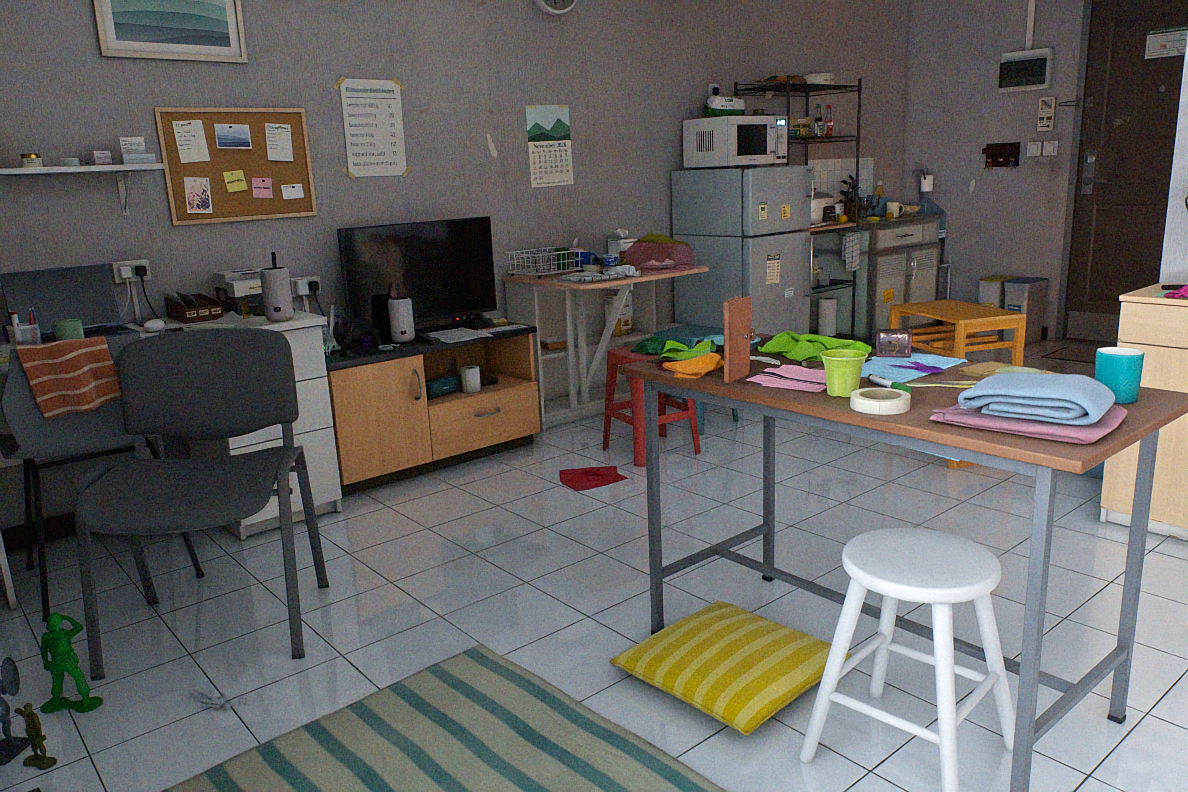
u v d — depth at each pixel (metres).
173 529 2.174
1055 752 1.839
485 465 3.814
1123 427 1.550
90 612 2.274
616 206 4.672
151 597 2.672
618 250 4.574
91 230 3.142
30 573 2.944
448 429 3.725
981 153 5.861
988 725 1.935
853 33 5.703
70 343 2.510
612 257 4.389
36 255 3.049
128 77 3.138
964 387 1.857
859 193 6.026
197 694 2.197
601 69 4.462
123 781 1.887
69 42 3.009
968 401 1.614
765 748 1.895
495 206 4.196
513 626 2.453
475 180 4.103
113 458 3.310
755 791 1.767
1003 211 5.824
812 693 2.081
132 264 3.211
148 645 2.444
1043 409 1.532
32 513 3.169
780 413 1.890
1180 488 2.726
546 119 4.299
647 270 4.246
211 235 3.403
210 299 3.273
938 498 3.215
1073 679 2.087
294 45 3.485
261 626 2.519
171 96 3.236
